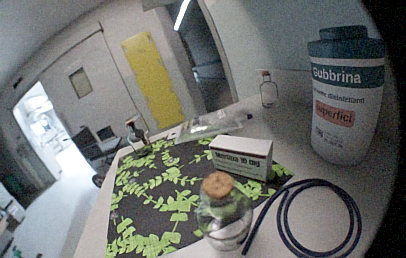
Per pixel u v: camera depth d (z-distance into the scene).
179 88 2.183
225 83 4.601
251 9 0.273
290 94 0.283
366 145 0.063
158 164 0.301
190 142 0.331
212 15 0.481
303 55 0.203
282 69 0.283
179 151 0.315
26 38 1.189
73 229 1.219
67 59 1.771
